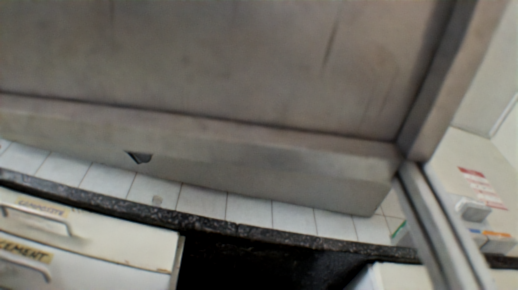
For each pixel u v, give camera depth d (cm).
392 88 34.2
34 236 45.3
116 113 34.0
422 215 30.1
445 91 30.1
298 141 35.4
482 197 197.0
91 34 30.2
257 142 34.0
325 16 29.6
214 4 28.9
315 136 36.8
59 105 33.4
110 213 53.3
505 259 70.2
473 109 278.2
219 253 60.7
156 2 28.6
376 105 35.5
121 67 32.5
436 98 30.7
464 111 279.7
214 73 33.2
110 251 48.4
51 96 34.3
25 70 32.2
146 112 35.1
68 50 31.1
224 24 30.1
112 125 32.4
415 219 31.3
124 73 32.9
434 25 29.7
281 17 29.7
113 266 46.5
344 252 60.4
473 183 209.1
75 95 34.4
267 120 36.7
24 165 113.9
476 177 218.1
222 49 31.6
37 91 33.9
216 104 35.4
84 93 34.2
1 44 30.0
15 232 44.5
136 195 121.5
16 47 30.4
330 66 32.7
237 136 34.3
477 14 25.2
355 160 35.4
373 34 30.6
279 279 66.8
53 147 123.0
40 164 117.2
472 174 220.0
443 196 31.3
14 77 32.6
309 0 28.7
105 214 54.1
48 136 33.2
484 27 25.9
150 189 126.1
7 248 41.8
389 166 36.0
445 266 25.1
